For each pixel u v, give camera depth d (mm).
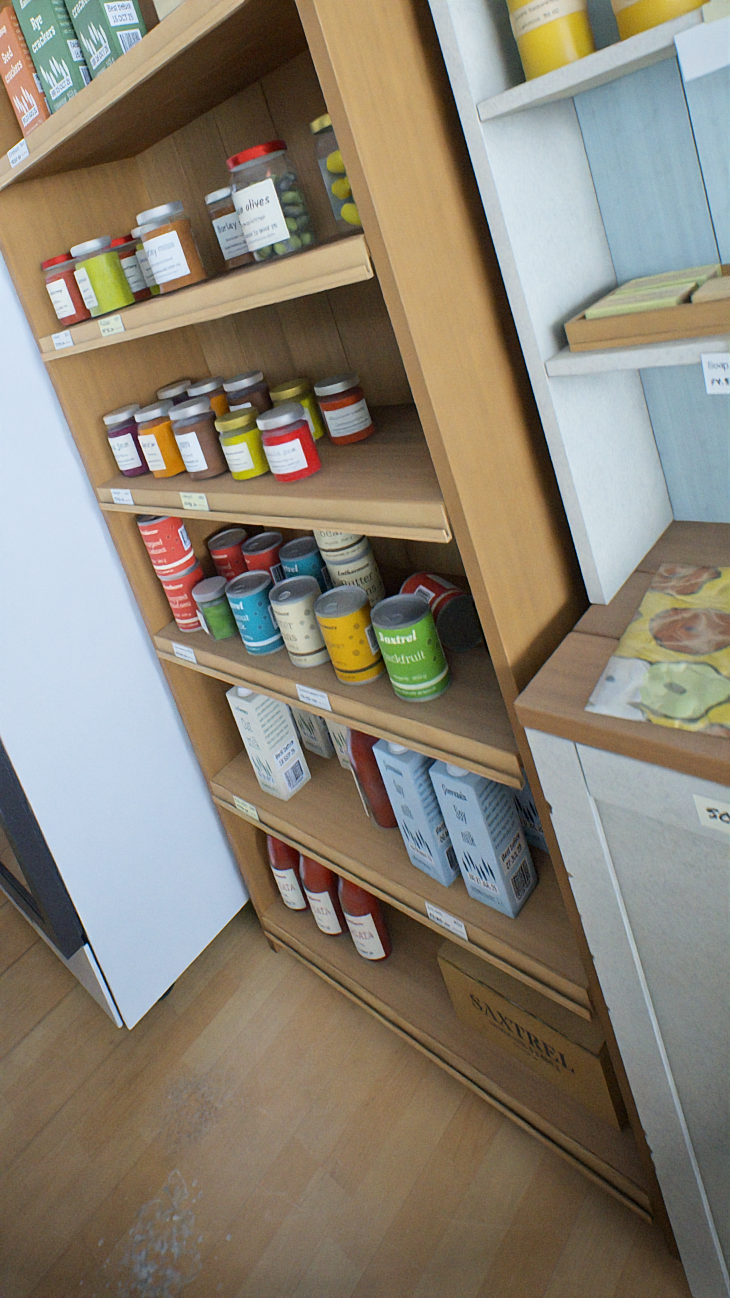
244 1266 1071
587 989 873
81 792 1343
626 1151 971
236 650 1230
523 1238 1001
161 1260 1109
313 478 973
